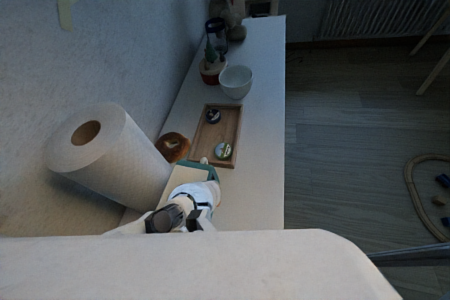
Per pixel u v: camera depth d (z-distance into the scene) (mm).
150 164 316
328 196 1117
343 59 1781
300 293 50
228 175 441
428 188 1055
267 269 60
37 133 270
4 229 243
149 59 506
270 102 551
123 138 252
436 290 826
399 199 1048
